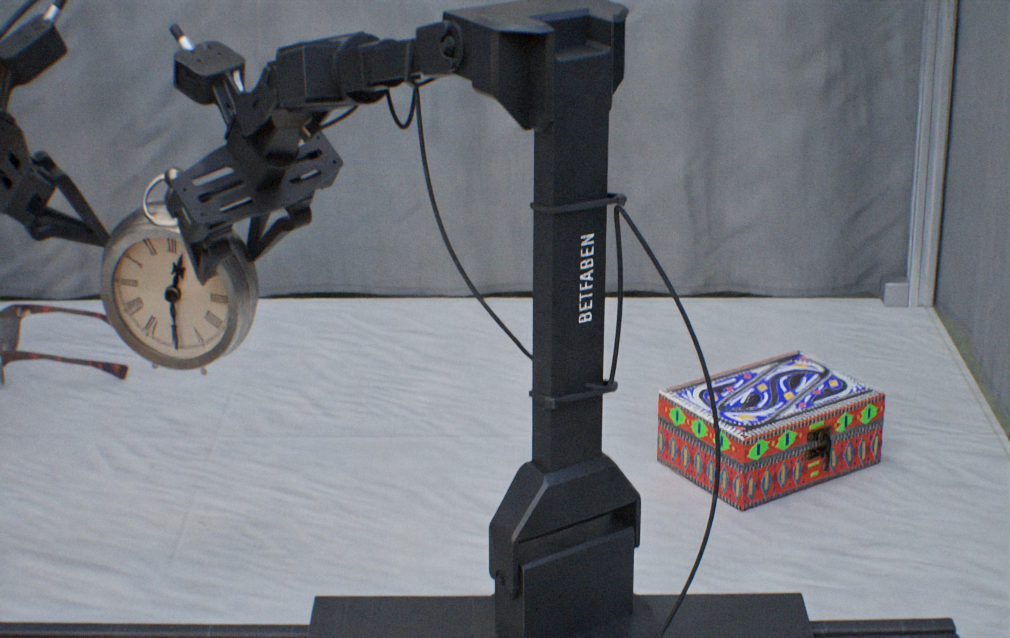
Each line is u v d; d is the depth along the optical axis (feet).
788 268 6.833
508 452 5.569
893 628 4.382
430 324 6.535
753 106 6.637
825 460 5.393
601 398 3.606
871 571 4.927
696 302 6.798
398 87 6.495
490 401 5.919
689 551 5.013
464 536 5.063
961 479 5.462
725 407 5.345
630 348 6.365
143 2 6.335
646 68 6.571
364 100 3.997
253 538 5.017
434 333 6.456
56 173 4.408
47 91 6.428
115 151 6.539
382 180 6.633
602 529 3.741
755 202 6.767
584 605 3.727
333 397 5.921
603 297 3.526
